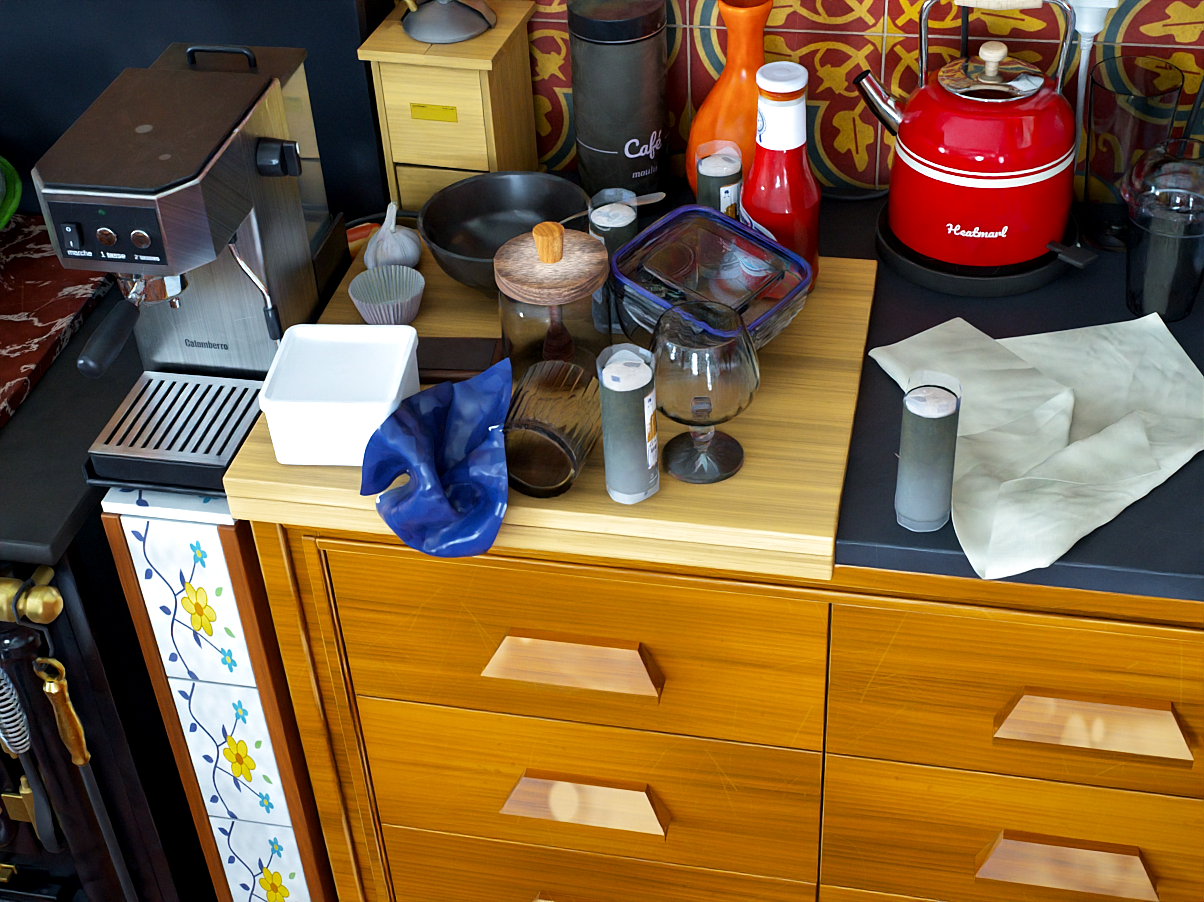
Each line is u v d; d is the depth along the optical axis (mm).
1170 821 1528
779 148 1531
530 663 1538
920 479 1354
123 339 1404
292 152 1481
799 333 1582
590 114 1731
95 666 1632
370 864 1811
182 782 1765
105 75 1807
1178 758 1431
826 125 1791
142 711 1724
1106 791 1521
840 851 1648
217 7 1729
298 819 1763
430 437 1383
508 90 1740
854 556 1390
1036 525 1368
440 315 1636
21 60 1818
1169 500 1401
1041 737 1452
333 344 1490
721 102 1689
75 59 1803
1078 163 1758
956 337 1596
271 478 1453
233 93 1485
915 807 1587
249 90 1488
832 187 1829
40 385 1703
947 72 1614
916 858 1631
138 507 1530
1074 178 1770
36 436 1636
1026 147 1571
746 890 1715
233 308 1559
